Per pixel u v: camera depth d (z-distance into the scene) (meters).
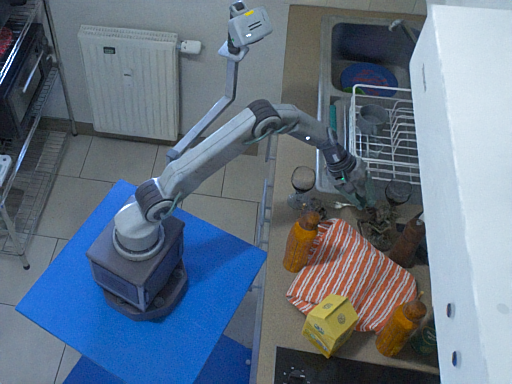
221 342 2.352
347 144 1.812
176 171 1.304
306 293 1.474
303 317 1.472
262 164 2.912
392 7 2.168
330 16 2.184
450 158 0.672
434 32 0.797
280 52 2.433
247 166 2.910
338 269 1.501
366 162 1.765
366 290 1.470
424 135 0.784
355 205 1.537
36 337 2.426
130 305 1.533
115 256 1.434
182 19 2.410
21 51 2.400
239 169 2.902
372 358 1.399
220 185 2.848
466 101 0.712
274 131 1.268
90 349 1.512
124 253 1.411
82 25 2.496
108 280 1.480
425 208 0.741
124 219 1.381
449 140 0.683
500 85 0.725
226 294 1.584
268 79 2.558
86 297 1.603
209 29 2.420
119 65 2.544
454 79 0.736
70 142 3.079
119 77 2.595
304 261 1.509
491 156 0.659
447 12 0.816
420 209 1.647
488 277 0.569
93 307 1.584
